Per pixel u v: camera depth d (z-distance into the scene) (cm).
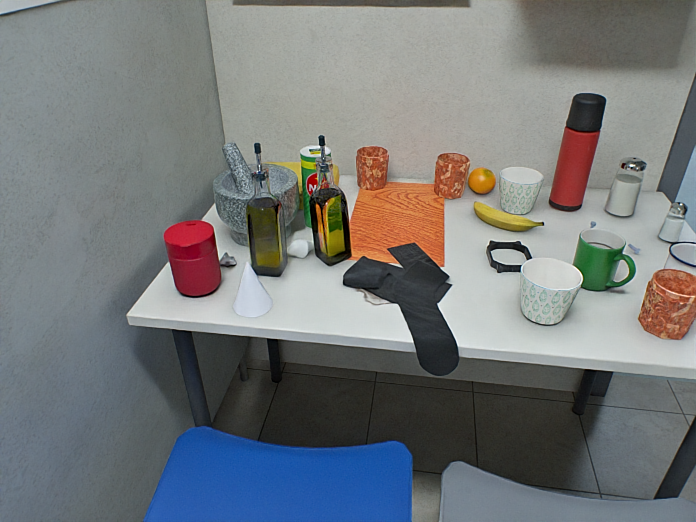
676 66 121.3
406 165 144.1
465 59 127.4
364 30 127.3
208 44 132.3
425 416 170.2
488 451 158.8
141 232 107.1
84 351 91.3
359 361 185.9
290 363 191.0
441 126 136.9
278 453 106.0
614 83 125.2
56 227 82.0
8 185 71.9
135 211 104.2
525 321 93.1
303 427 167.0
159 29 108.3
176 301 99.1
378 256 111.0
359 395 177.9
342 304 97.8
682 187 309.2
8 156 71.5
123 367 104.1
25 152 74.5
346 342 91.4
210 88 135.5
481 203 123.7
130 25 97.9
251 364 190.8
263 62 135.1
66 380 87.0
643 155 133.1
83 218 88.4
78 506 92.8
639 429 165.0
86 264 90.1
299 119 141.7
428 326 91.8
